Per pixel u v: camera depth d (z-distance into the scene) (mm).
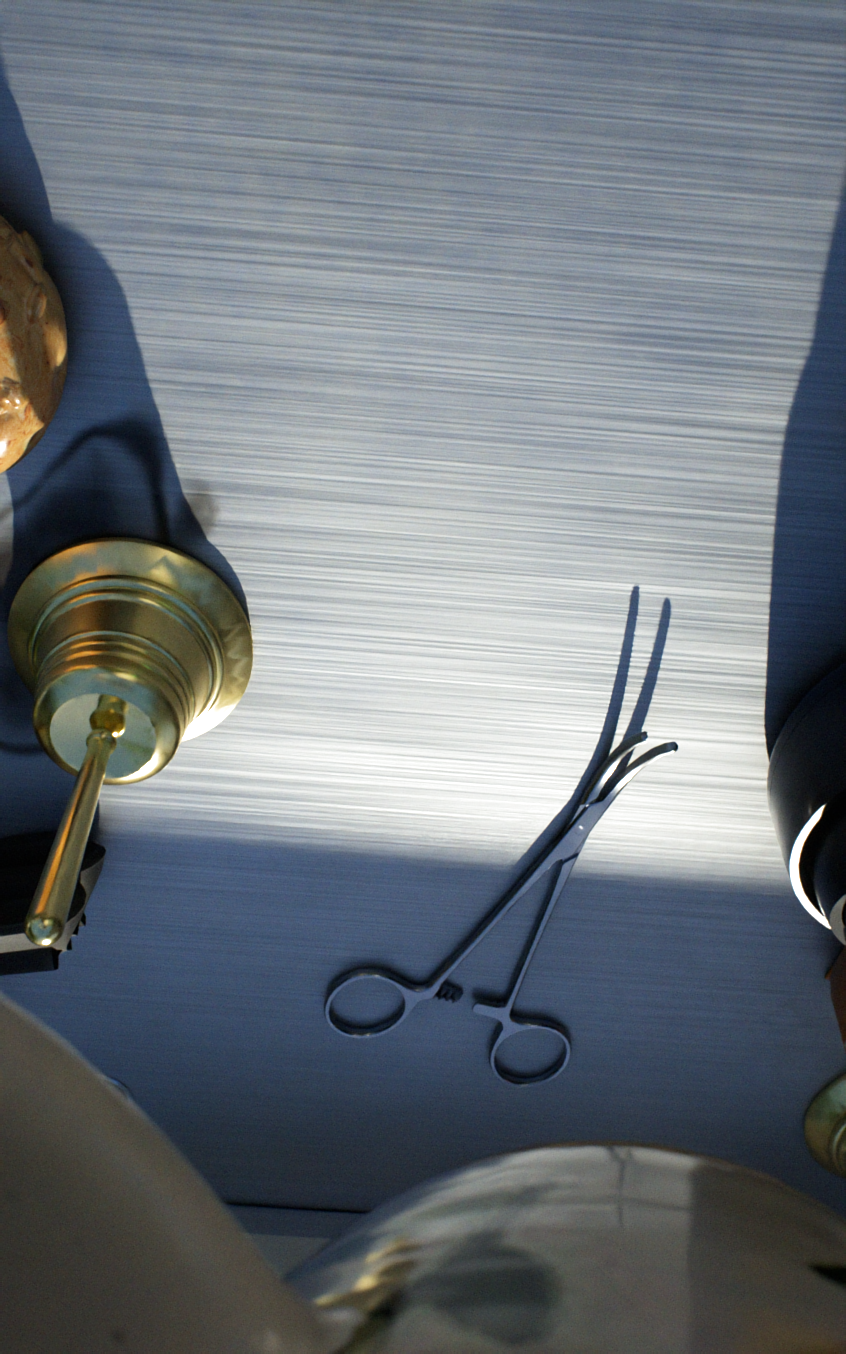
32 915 347
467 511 425
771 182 369
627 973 533
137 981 541
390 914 519
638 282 385
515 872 506
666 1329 63
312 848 501
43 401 382
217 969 536
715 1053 557
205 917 521
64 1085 63
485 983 538
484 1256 73
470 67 355
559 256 381
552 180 370
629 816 490
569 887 509
